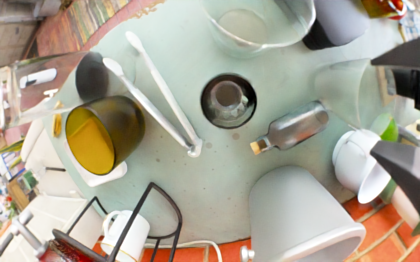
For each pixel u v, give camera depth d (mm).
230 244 302
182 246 324
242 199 242
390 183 129
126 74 168
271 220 142
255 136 195
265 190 189
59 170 271
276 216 140
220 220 268
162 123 169
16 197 663
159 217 277
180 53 157
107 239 202
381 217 155
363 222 181
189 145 195
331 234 83
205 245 314
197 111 186
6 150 536
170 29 144
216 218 266
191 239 305
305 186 156
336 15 79
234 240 299
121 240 131
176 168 222
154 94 179
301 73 156
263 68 159
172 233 293
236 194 237
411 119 143
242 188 232
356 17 72
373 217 171
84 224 256
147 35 147
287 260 89
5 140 1428
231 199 243
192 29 144
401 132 140
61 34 735
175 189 240
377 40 106
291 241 103
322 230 94
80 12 671
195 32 146
